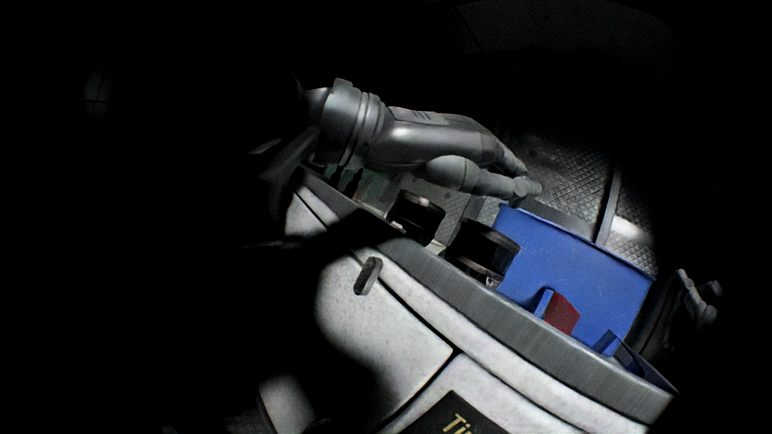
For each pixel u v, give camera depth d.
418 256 0.201
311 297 0.302
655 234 0.285
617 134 0.408
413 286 0.196
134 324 0.308
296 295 0.335
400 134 0.128
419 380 0.154
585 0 0.244
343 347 0.227
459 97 1.037
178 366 0.356
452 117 0.154
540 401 0.083
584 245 0.235
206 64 0.971
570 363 0.082
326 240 0.317
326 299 0.276
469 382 0.126
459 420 0.111
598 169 0.494
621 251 0.382
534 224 0.302
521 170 0.156
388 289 0.581
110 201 0.071
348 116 0.117
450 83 1.038
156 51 0.615
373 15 0.992
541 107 0.698
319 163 0.136
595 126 0.512
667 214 0.248
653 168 0.309
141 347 0.267
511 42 0.785
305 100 0.104
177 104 0.075
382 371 0.181
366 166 0.149
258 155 1.745
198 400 0.300
